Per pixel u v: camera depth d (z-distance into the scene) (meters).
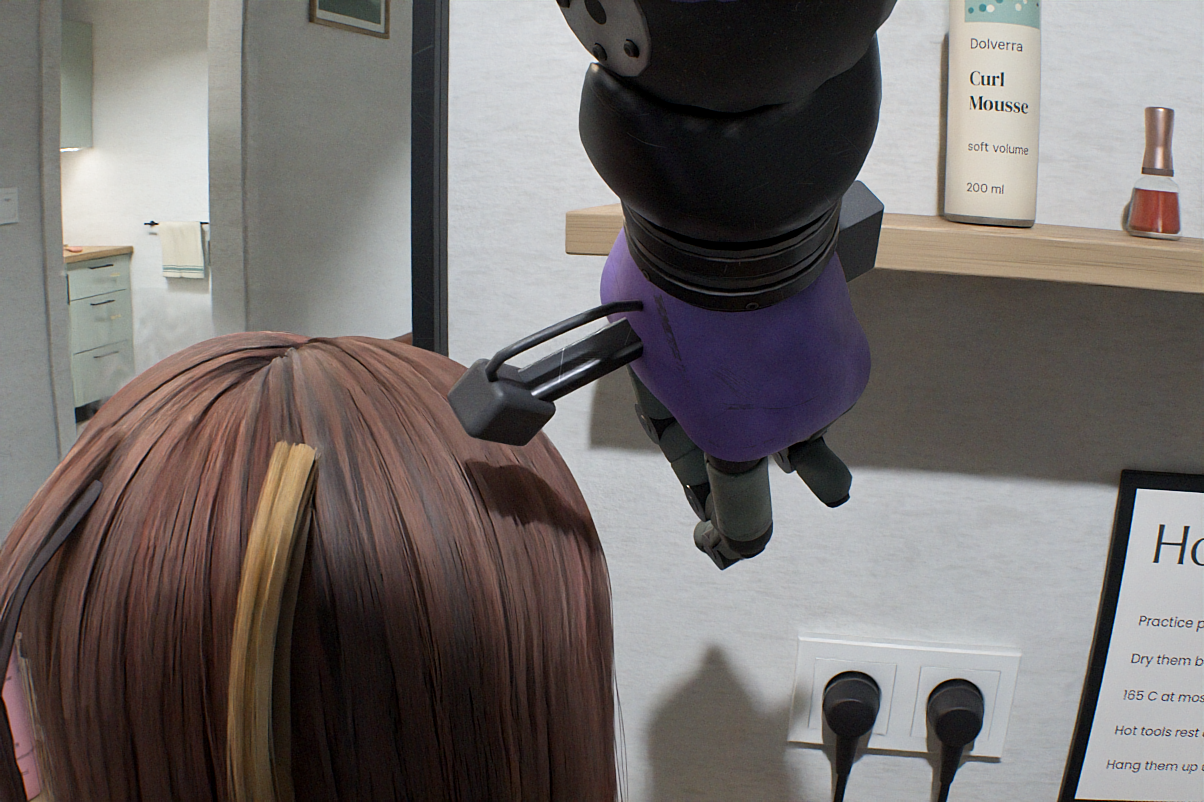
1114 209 0.601
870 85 0.246
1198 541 0.617
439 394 0.361
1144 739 0.652
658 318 0.305
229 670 0.295
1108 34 0.578
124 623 0.306
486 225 0.704
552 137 0.680
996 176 0.520
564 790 0.365
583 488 0.727
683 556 0.720
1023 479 0.651
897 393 0.661
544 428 0.724
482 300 0.716
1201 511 0.613
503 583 0.337
